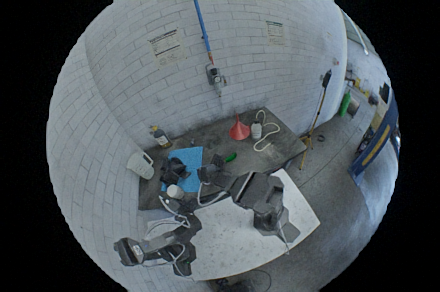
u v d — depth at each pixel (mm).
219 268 314
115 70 399
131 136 802
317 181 1177
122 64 404
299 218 423
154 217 690
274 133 795
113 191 415
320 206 928
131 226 402
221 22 444
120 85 494
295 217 436
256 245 389
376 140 390
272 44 620
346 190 851
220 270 303
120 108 602
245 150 747
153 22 299
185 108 836
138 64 469
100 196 288
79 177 173
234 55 650
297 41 598
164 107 765
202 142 872
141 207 559
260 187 237
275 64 763
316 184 1155
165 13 281
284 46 638
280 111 1185
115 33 193
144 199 603
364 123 1398
